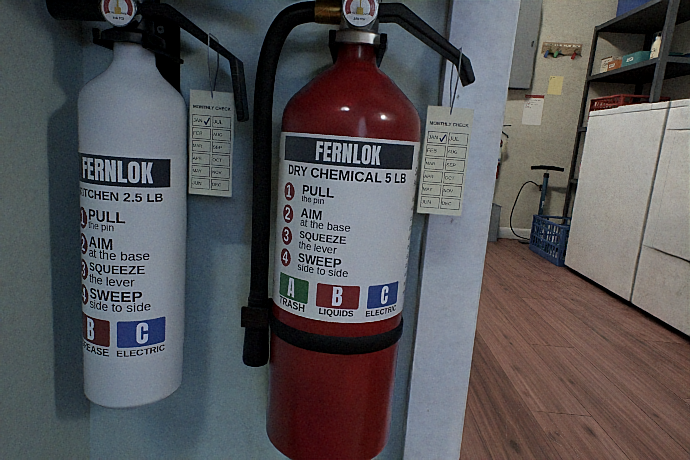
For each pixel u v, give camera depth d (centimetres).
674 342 188.1
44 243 41.7
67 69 43.1
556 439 117.6
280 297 38.2
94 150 37.2
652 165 216.8
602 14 355.3
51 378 44.4
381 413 39.5
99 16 38.6
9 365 38.7
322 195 34.6
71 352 47.3
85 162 37.9
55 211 42.8
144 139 37.4
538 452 111.9
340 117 33.5
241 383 50.8
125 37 37.2
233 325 49.7
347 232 34.8
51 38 40.7
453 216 45.5
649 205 218.5
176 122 39.2
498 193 380.1
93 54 45.2
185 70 45.3
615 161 246.6
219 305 49.4
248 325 40.6
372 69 36.2
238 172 46.9
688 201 190.9
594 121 271.3
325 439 37.9
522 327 190.5
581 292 246.7
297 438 38.5
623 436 121.5
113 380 40.4
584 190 275.8
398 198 35.9
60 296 44.6
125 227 38.1
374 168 34.3
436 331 47.6
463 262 46.3
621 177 240.1
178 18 38.0
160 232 39.5
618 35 357.6
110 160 37.1
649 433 123.9
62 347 45.7
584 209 274.1
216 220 47.8
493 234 363.8
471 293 47.1
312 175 34.7
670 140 206.4
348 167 34.0
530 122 369.8
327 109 33.7
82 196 38.8
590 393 141.8
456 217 45.5
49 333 43.5
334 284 35.6
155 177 38.4
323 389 37.2
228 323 49.7
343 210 34.5
